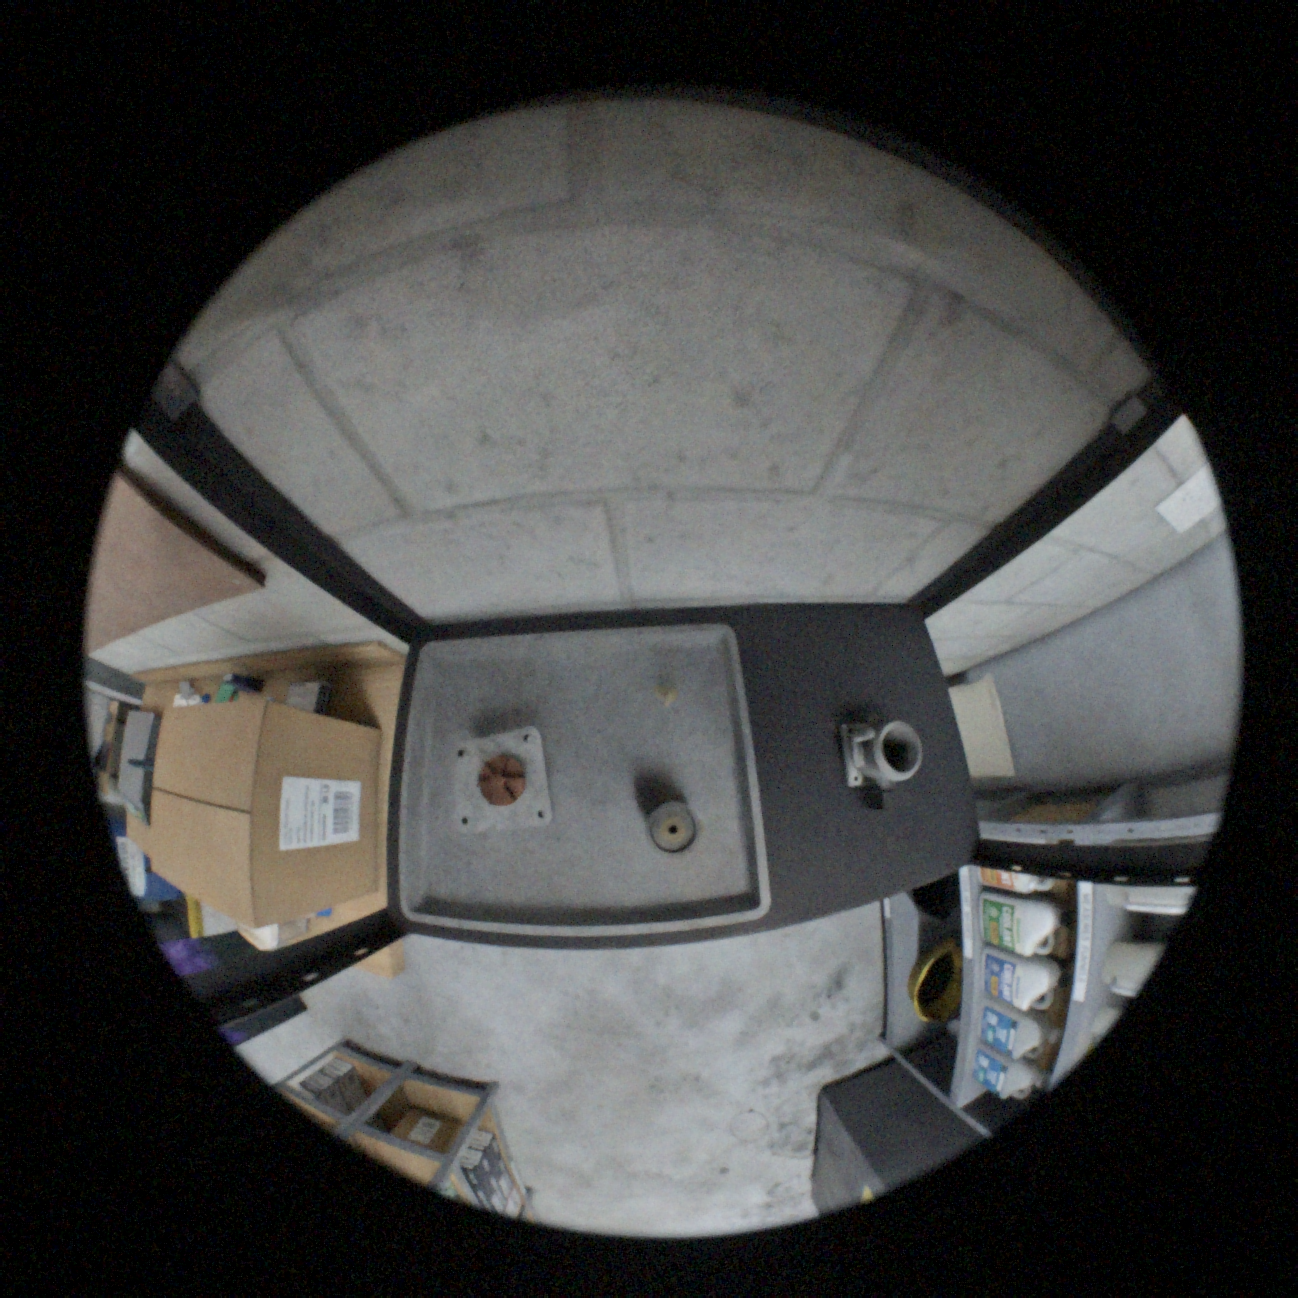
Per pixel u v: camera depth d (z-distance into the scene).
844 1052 0.837
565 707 0.409
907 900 1.020
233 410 0.101
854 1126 0.488
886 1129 0.421
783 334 0.147
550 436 0.209
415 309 0.107
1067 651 0.677
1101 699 0.559
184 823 0.188
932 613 0.473
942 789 0.385
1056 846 0.235
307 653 0.459
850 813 0.374
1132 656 0.458
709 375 0.175
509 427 0.196
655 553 0.358
